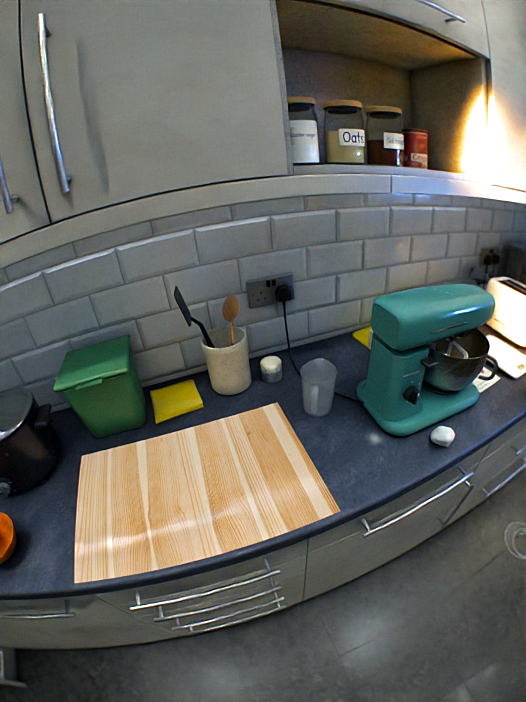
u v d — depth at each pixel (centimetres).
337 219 86.9
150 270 78.1
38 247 40.0
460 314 58.2
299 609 106.8
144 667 85.1
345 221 87.7
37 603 48.1
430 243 101.6
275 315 98.1
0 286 64.7
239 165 44.0
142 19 25.6
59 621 57.0
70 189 37.4
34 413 64.2
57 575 45.8
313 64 57.7
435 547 118.9
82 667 80.5
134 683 78.3
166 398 89.4
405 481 59.3
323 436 73.0
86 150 35.1
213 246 80.2
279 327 100.8
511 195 63.1
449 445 64.8
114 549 51.8
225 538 53.8
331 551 70.8
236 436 75.7
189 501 61.2
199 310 88.9
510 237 113.9
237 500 60.8
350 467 64.6
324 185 49.9
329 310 103.5
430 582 105.5
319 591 96.8
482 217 102.6
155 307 84.0
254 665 87.4
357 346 103.0
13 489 59.5
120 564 49.1
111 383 69.7
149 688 77.2
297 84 60.3
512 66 40.2
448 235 102.6
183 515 58.5
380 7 30.6
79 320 78.1
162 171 41.0
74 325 78.2
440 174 56.5
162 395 90.4
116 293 78.1
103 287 76.1
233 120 39.6
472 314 59.6
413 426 67.5
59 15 20.3
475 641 76.5
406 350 62.3
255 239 82.8
